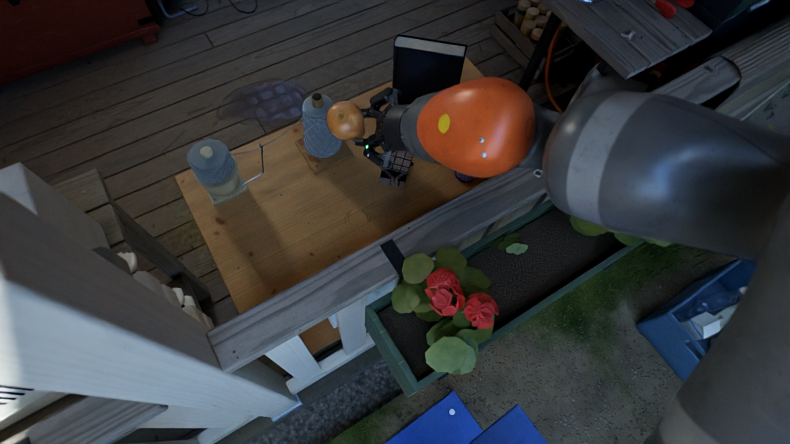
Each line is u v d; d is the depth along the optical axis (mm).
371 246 711
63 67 1994
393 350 690
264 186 945
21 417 689
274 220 912
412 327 735
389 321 738
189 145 1841
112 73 1991
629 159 366
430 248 714
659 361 1535
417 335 730
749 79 924
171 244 1646
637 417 1452
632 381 1501
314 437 1476
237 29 2143
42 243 309
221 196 917
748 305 290
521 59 2072
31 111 1882
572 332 1566
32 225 308
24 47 1808
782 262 265
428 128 573
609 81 1574
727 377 305
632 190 371
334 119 737
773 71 982
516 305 759
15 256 267
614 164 375
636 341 1562
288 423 1491
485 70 2095
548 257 801
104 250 465
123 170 1778
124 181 1754
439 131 551
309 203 932
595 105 405
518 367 1506
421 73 891
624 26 947
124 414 590
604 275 1666
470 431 1401
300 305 664
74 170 1766
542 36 1393
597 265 768
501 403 1453
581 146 399
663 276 1674
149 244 1122
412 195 951
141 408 594
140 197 1726
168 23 2141
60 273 311
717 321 1366
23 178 631
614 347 1549
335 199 939
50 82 1954
